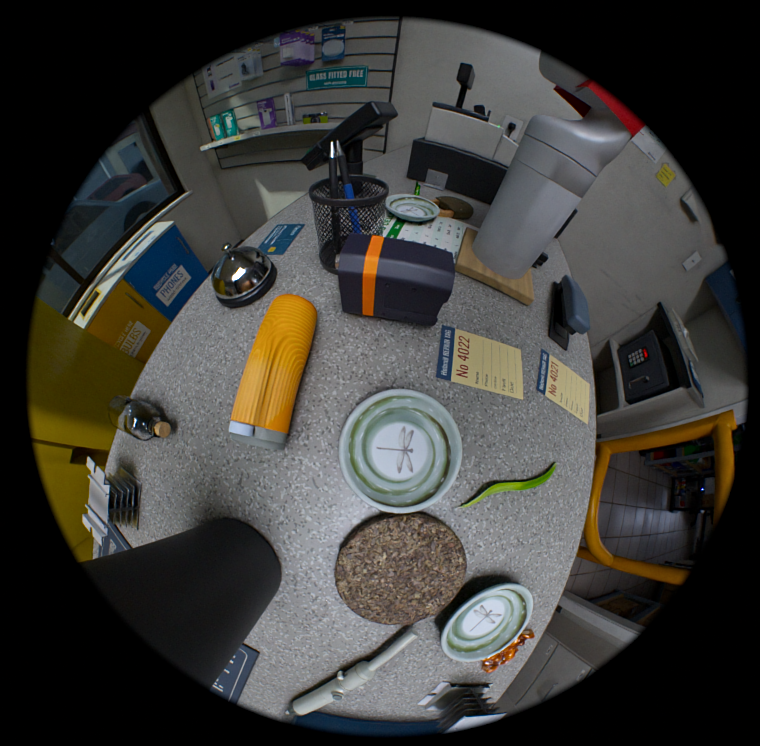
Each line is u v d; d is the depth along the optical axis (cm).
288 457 15.8
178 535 7.4
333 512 14.6
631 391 73.4
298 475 15.4
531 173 12.2
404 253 15.1
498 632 9.6
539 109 26.3
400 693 6.6
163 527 10.9
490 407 19.2
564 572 12.8
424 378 19.6
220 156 65.9
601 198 42.0
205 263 117.7
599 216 48.8
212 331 19.1
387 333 20.9
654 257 42.9
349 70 28.4
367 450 15.9
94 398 19.3
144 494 11.5
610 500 98.2
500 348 21.8
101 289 42.2
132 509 9.8
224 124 46.5
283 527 13.6
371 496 13.7
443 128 25.9
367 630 10.4
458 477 16.6
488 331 22.5
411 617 10.4
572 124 6.0
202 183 76.4
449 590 11.6
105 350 38.1
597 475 69.1
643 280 55.4
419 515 14.1
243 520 13.2
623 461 111.2
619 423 86.3
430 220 30.3
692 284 33.5
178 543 6.4
